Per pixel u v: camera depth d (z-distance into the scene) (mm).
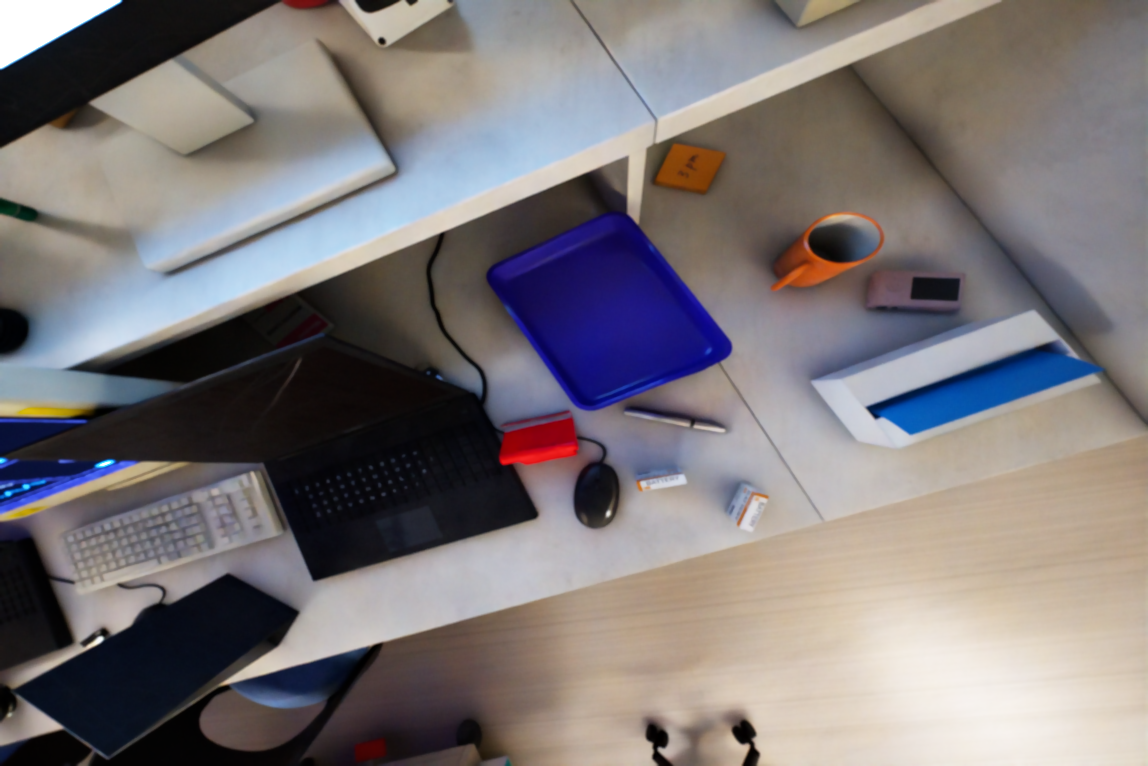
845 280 493
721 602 1220
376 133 320
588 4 306
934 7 269
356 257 338
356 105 315
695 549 497
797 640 1179
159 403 336
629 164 376
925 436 405
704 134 534
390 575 559
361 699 1380
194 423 391
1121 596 1064
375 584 562
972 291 470
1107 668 1057
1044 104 367
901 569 1150
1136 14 294
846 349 487
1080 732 1056
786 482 486
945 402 398
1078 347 448
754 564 1213
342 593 569
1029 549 1104
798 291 501
